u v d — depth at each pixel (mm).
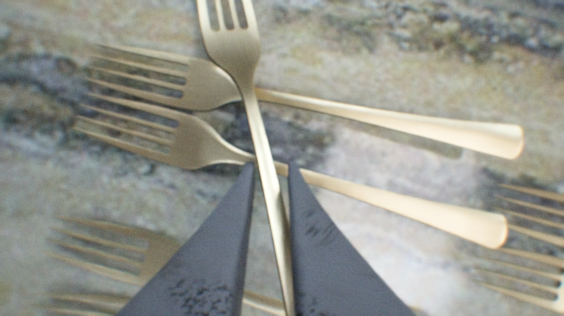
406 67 209
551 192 207
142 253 199
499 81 211
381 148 207
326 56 208
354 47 209
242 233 111
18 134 201
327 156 206
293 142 206
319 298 84
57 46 204
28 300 198
